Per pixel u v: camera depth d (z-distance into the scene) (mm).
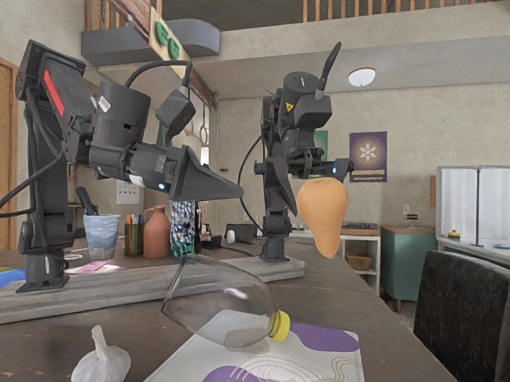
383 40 2191
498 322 601
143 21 1779
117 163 314
